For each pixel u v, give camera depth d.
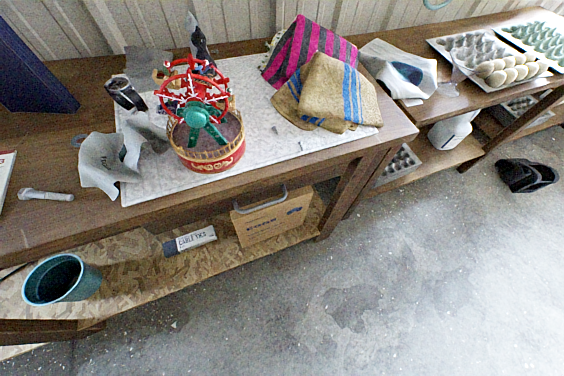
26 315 0.902
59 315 0.909
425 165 1.396
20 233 0.384
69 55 0.626
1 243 0.374
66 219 0.401
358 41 0.858
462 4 1.004
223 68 0.646
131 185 0.439
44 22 0.562
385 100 0.649
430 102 0.711
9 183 0.425
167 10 0.623
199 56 0.570
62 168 0.449
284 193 0.567
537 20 1.025
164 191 0.439
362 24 0.888
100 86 0.571
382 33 0.905
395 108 0.635
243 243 1.050
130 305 0.943
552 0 1.227
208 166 0.443
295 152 0.518
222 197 0.477
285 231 1.164
